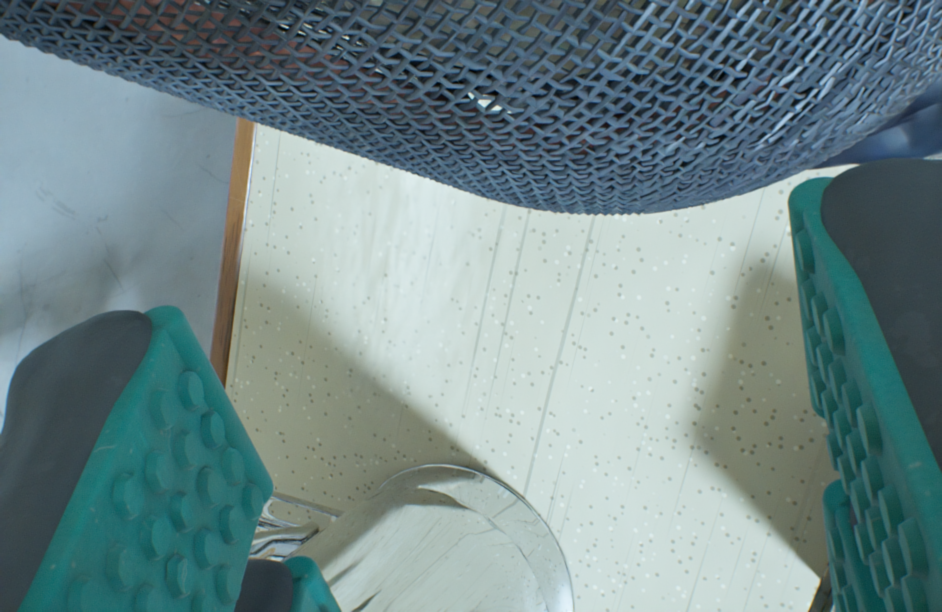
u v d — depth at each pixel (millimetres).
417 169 234
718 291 390
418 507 422
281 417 495
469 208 427
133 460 77
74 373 81
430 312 446
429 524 412
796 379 385
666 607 430
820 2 190
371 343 463
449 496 433
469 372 445
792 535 399
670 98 196
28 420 79
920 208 70
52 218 955
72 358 82
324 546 397
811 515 394
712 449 405
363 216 450
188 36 180
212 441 88
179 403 85
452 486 441
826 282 70
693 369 401
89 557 70
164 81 203
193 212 1121
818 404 82
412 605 372
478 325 438
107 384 80
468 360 444
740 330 390
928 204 70
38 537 69
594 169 216
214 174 1131
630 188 227
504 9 174
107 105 969
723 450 403
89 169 975
